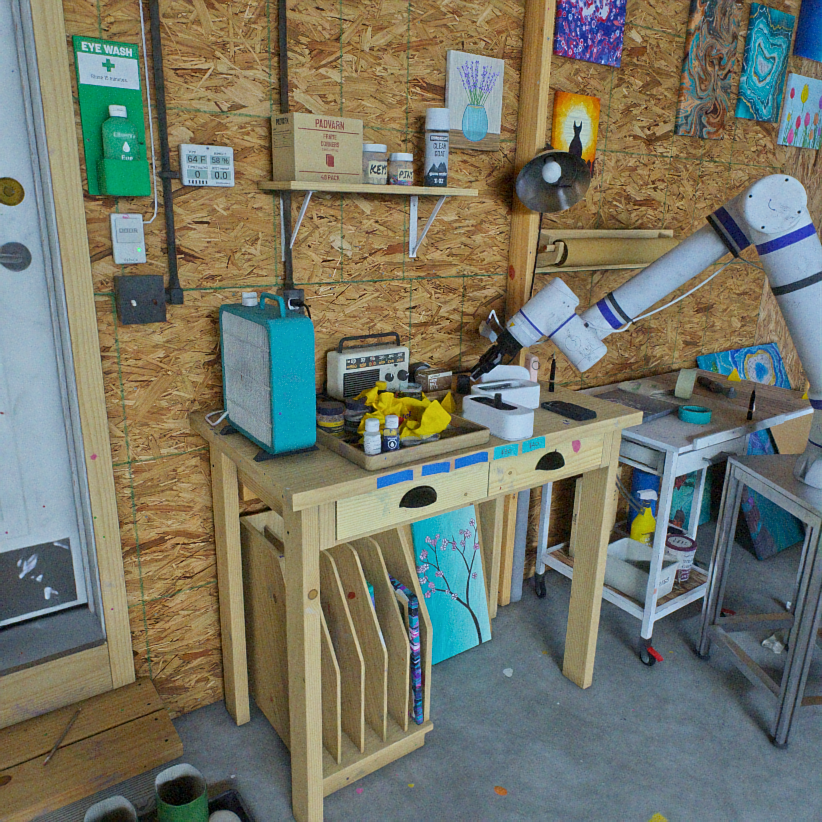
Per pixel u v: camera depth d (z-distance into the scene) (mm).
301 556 1379
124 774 1564
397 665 1816
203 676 1971
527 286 2205
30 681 1670
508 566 2504
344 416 1621
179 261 1640
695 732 1957
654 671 2210
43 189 1501
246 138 1659
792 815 1695
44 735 1645
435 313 2128
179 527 1812
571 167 2018
